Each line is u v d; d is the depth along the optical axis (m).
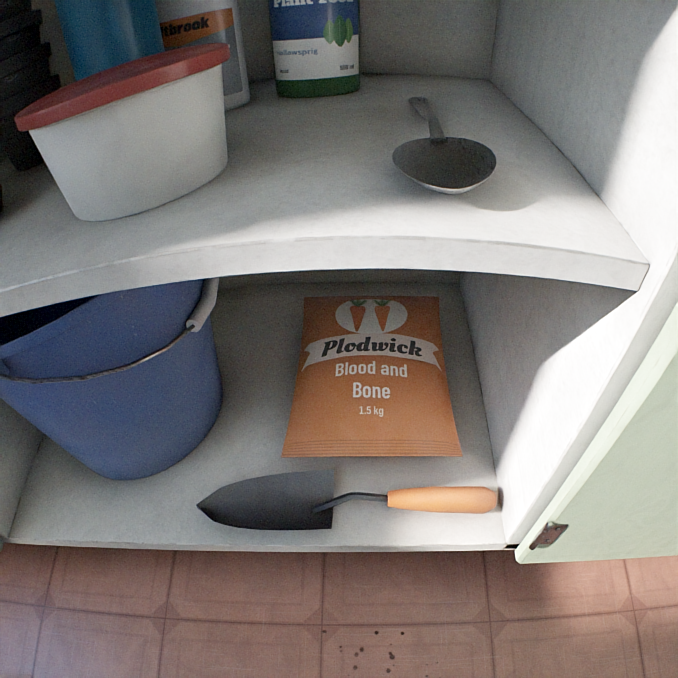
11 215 0.226
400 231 0.179
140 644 0.500
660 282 0.175
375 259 0.187
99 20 0.154
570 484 0.321
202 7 0.207
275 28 0.248
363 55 0.354
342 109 0.285
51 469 0.494
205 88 0.163
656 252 0.173
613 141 0.184
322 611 0.529
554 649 0.506
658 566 0.555
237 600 0.532
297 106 0.294
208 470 0.494
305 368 0.504
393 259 0.187
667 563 0.557
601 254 0.179
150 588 0.535
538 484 0.361
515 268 0.190
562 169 0.231
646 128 0.152
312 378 0.491
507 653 0.505
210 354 0.456
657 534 0.397
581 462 0.302
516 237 0.180
